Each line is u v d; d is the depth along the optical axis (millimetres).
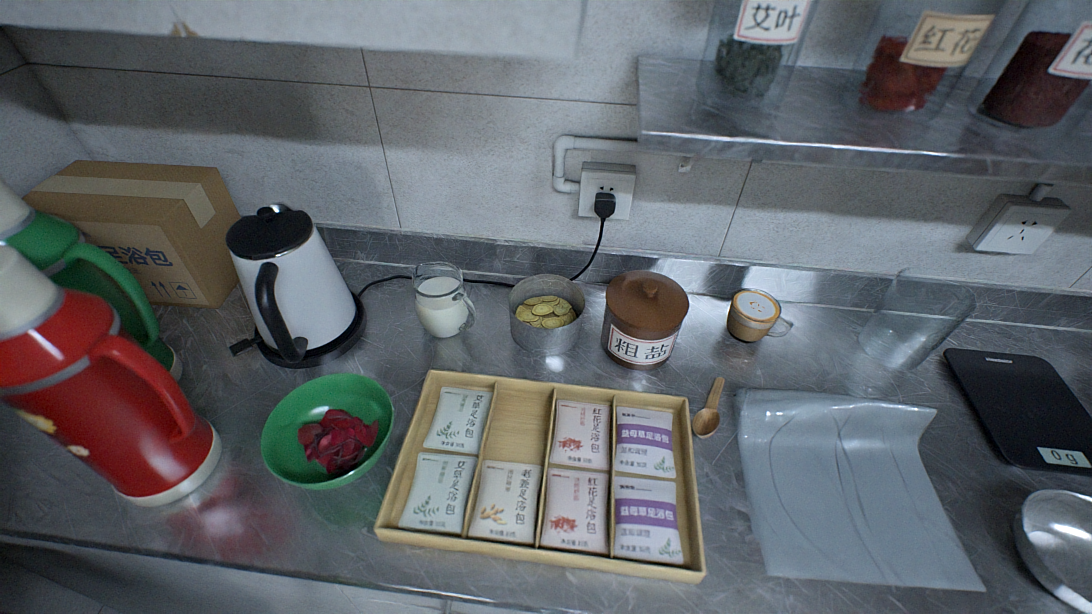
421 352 850
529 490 665
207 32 440
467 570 611
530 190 867
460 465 690
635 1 647
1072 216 779
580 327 849
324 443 694
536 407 772
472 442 716
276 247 698
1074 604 567
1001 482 702
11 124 802
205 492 673
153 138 887
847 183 786
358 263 1009
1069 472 696
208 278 880
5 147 797
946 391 811
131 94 831
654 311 761
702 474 703
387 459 711
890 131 540
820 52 662
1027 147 520
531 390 783
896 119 562
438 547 620
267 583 745
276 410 688
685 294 798
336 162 875
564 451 708
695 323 908
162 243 805
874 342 883
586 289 966
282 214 749
